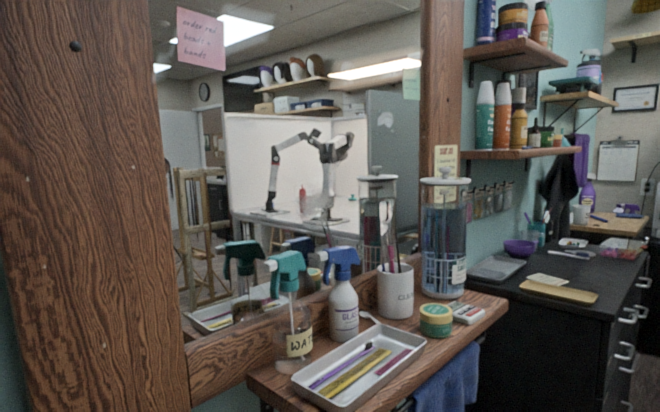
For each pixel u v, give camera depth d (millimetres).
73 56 453
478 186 1424
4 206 422
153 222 540
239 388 735
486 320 873
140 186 523
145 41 508
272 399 633
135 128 511
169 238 559
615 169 2709
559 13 1903
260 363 707
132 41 497
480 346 1313
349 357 714
